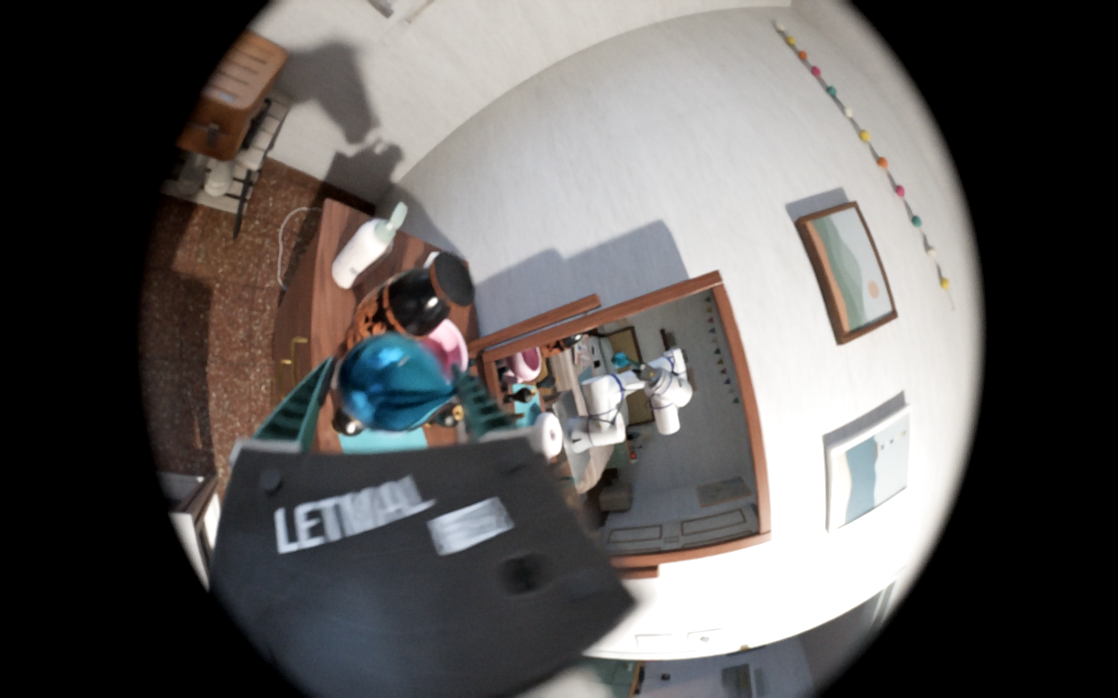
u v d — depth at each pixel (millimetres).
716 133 527
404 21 428
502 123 834
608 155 649
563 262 679
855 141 338
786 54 405
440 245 893
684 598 462
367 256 336
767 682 448
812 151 411
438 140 983
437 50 589
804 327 430
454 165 918
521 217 749
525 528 52
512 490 62
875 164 312
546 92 766
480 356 709
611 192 639
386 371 106
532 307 706
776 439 437
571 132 705
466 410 120
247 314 557
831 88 329
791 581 349
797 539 371
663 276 572
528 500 60
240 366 504
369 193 1099
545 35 644
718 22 501
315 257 341
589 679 893
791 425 426
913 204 250
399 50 528
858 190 354
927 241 232
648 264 588
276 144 553
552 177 717
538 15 560
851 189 364
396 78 626
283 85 370
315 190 886
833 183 390
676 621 456
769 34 420
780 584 361
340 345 360
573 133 702
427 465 59
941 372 204
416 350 122
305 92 460
